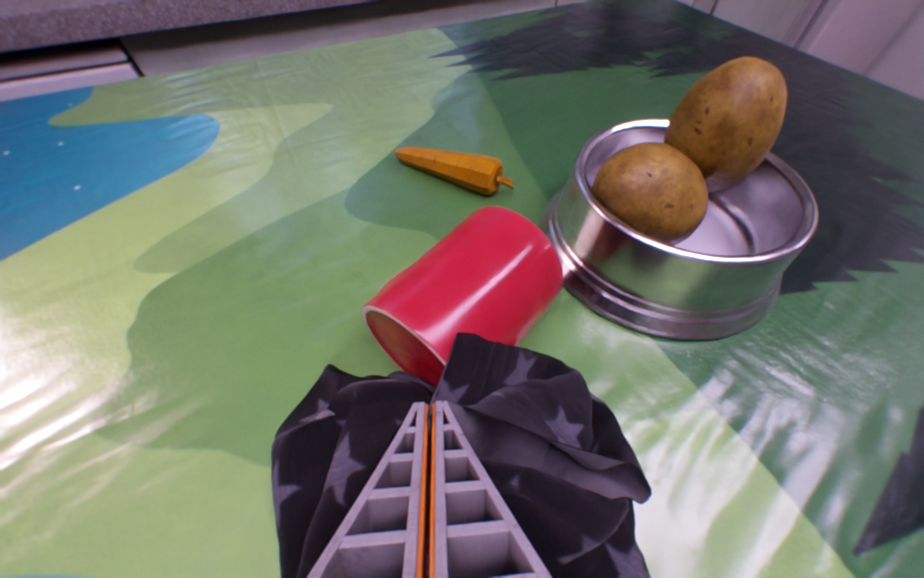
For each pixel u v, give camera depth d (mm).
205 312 262
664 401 227
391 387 190
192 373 234
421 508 83
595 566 162
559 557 149
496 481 130
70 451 206
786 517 191
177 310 263
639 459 207
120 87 459
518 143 395
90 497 192
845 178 365
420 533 77
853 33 1346
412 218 323
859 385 235
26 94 583
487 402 146
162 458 204
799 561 180
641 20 622
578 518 141
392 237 309
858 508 194
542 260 200
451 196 341
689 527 188
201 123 411
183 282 278
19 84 572
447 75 490
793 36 1332
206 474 200
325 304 267
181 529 185
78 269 284
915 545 184
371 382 193
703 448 211
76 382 230
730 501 195
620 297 251
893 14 1370
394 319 167
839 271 292
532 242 199
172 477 199
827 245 309
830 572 177
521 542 74
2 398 223
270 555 179
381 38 562
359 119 420
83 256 292
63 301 266
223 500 192
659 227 234
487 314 177
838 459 208
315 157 375
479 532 76
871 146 400
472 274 180
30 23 519
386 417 180
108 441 209
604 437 193
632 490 174
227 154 376
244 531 184
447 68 502
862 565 179
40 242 300
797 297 276
